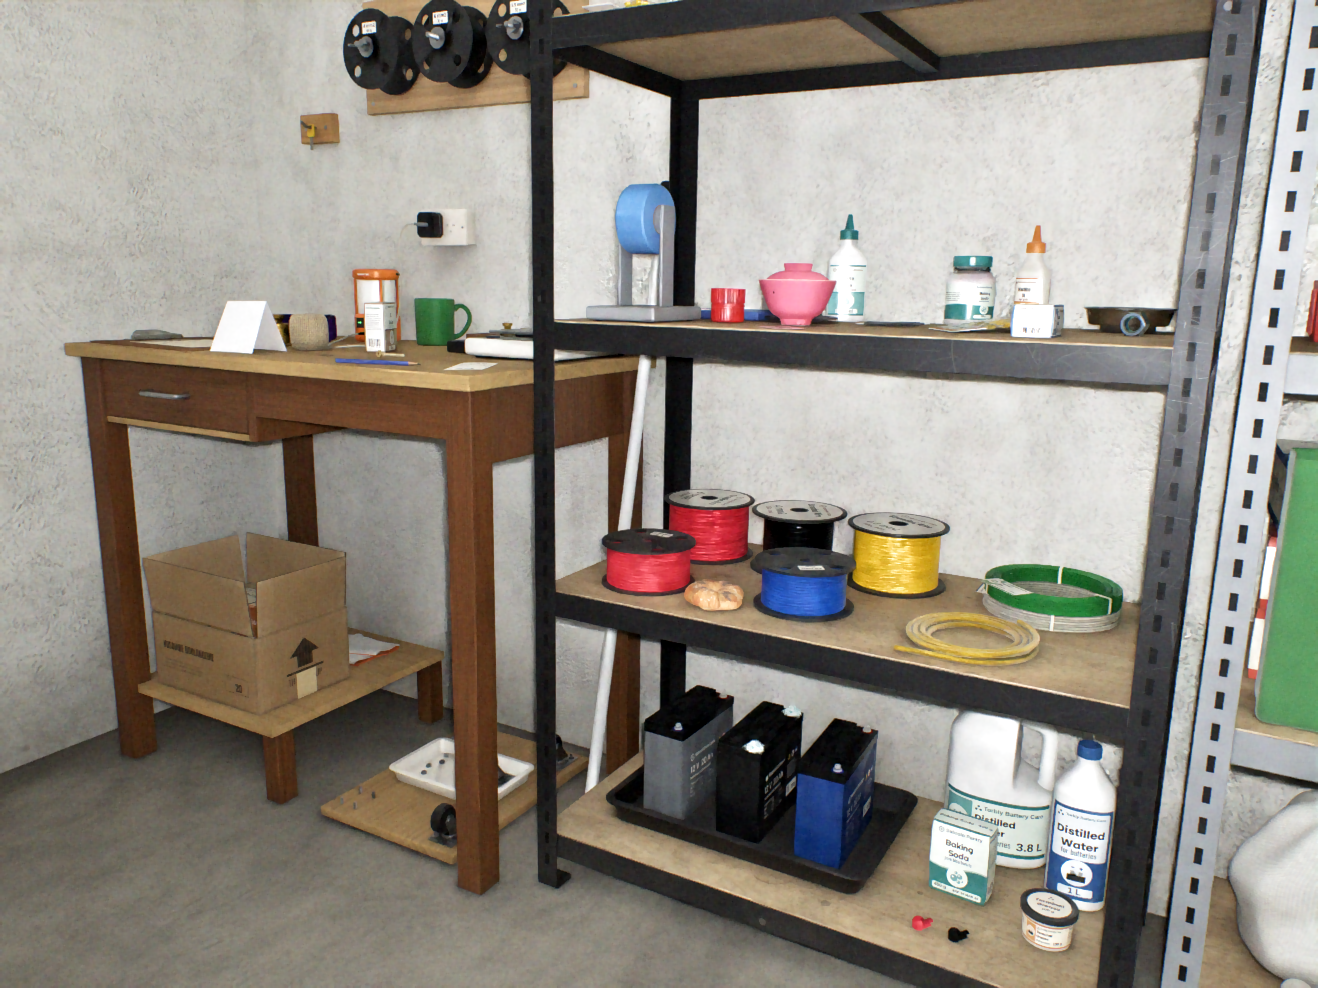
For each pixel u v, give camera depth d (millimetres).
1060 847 1456
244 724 1897
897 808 1710
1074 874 1451
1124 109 1447
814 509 1688
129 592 2011
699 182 1794
